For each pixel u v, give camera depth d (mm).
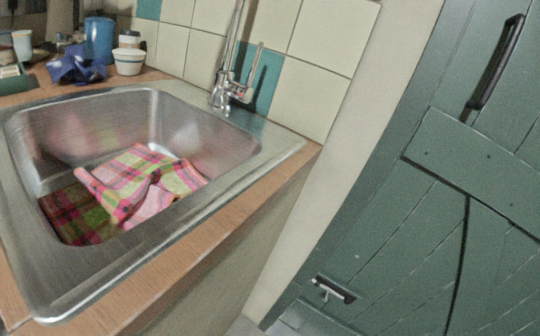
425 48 298
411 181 467
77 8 509
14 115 243
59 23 527
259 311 847
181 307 204
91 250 145
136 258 153
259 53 379
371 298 640
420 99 331
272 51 433
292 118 465
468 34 308
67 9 521
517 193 332
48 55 490
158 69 619
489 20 277
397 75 345
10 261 107
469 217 404
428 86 317
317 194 514
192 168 486
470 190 387
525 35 248
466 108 359
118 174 405
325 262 615
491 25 278
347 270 648
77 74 385
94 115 380
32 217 143
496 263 392
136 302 130
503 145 338
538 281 348
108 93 390
